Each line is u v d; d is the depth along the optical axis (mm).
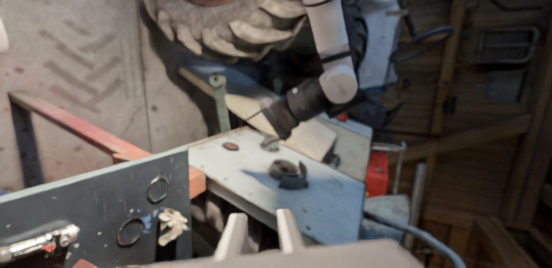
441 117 3431
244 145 892
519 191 3152
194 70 1467
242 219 122
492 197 3461
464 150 3496
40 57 854
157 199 459
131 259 421
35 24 832
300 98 499
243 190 615
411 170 3863
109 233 378
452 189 3658
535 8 2828
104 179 362
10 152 810
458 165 3564
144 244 443
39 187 300
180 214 522
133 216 415
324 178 828
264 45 933
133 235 419
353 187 830
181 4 983
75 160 992
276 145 916
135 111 1217
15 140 818
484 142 3374
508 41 3033
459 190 3620
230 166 712
